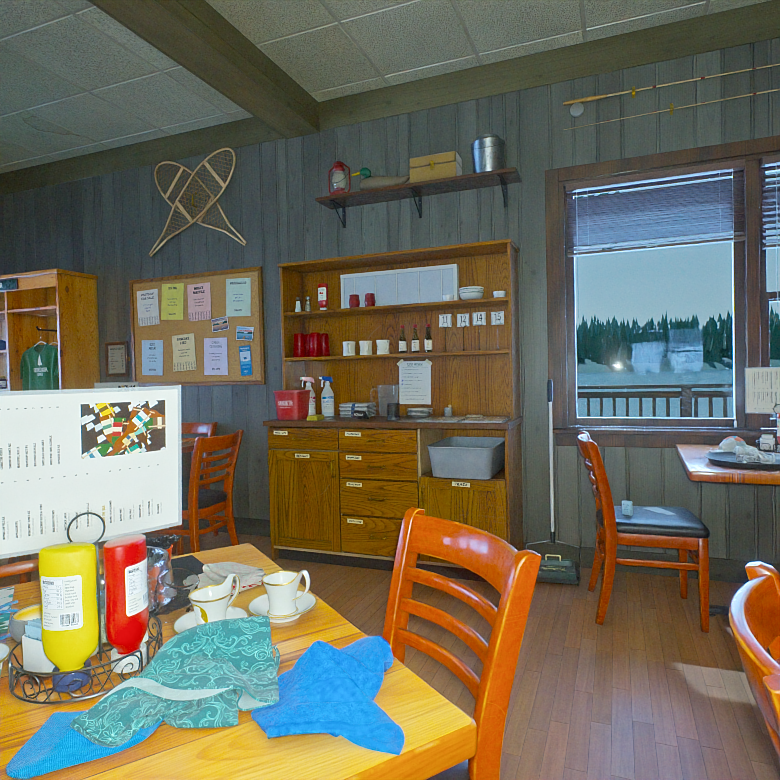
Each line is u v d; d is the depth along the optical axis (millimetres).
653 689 2071
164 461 900
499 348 3495
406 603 1304
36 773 600
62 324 4421
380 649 797
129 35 3110
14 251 5081
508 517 3055
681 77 3103
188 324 4373
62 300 4424
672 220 3102
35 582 1193
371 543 3334
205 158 4285
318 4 2887
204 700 705
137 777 601
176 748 646
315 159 3942
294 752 635
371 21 3037
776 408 2781
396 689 757
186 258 4376
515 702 2011
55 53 3264
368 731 649
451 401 3617
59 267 4878
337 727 648
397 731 650
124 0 2514
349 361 3873
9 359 4621
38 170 4928
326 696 696
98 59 3335
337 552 3443
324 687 708
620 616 2688
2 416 759
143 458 876
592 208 3264
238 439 3545
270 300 4109
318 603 1048
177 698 699
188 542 4069
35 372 4597
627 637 2476
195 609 911
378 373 3797
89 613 768
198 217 4286
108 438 840
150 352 4515
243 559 1312
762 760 1686
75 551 757
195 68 3078
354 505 3368
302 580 3259
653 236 3139
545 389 3416
